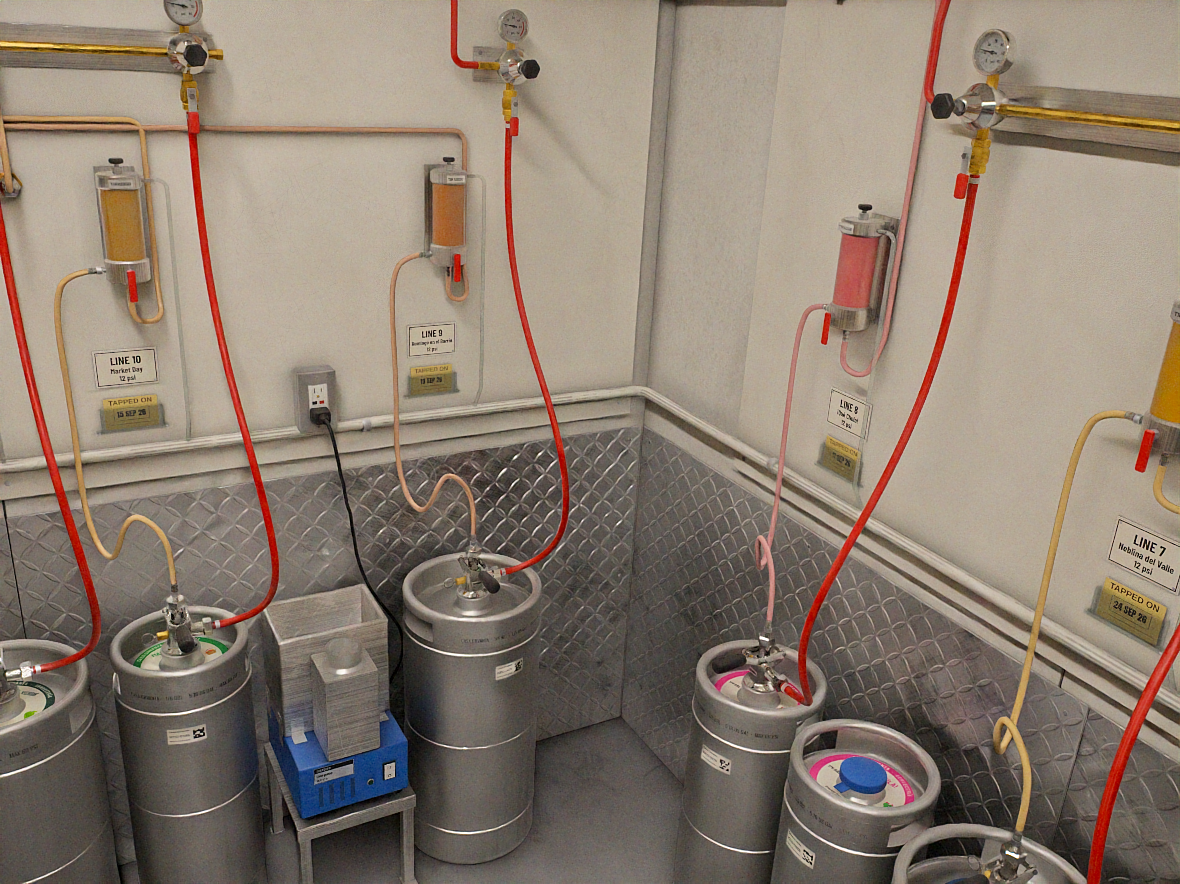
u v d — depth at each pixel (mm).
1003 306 1437
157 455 1832
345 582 2122
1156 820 1350
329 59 1743
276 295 1837
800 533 1914
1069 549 1395
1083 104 1289
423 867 2138
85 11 1552
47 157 1593
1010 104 1321
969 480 1530
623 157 2079
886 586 1733
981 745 1596
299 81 1732
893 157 1576
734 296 2001
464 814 2100
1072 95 1300
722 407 2084
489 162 1945
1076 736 1442
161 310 1720
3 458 1711
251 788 1920
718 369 2079
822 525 1863
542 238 2053
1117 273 1282
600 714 2609
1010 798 1560
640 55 2019
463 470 2166
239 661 1814
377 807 1987
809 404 1822
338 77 1760
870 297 1654
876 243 1577
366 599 2069
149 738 1767
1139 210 1246
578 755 2499
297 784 1907
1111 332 1299
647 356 2300
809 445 1837
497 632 1961
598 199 2084
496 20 1858
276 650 1914
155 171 1673
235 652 1798
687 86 2044
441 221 1868
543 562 2353
